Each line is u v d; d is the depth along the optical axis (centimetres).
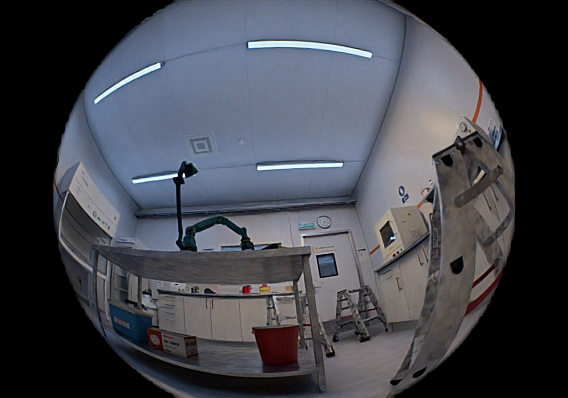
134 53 120.8
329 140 308.5
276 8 125.8
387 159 284.2
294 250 98.0
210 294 248.5
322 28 153.2
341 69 204.5
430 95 153.6
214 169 335.1
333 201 411.3
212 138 278.2
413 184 225.0
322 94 237.5
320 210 422.9
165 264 105.2
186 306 235.2
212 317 230.5
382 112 262.8
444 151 33.4
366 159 351.7
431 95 151.8
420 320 45.8
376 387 38.1
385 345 115.2
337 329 215.0
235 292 314.3
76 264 129.9
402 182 250.5
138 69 148.8
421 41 113.6
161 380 35.2
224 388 57.3
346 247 379.5
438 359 12.5
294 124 277.5
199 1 87.5
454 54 66.6
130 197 360.6
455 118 125.2
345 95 239.2
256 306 246.8
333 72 208.7
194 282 150.6
